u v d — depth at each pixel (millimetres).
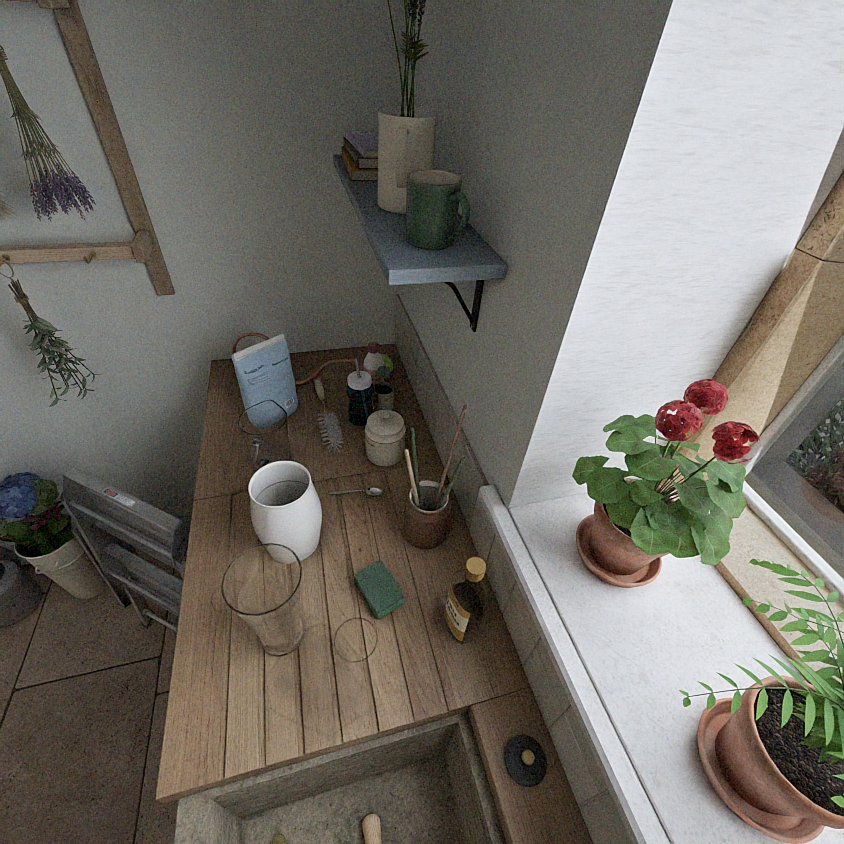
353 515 1038
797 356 628
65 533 1521
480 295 797
